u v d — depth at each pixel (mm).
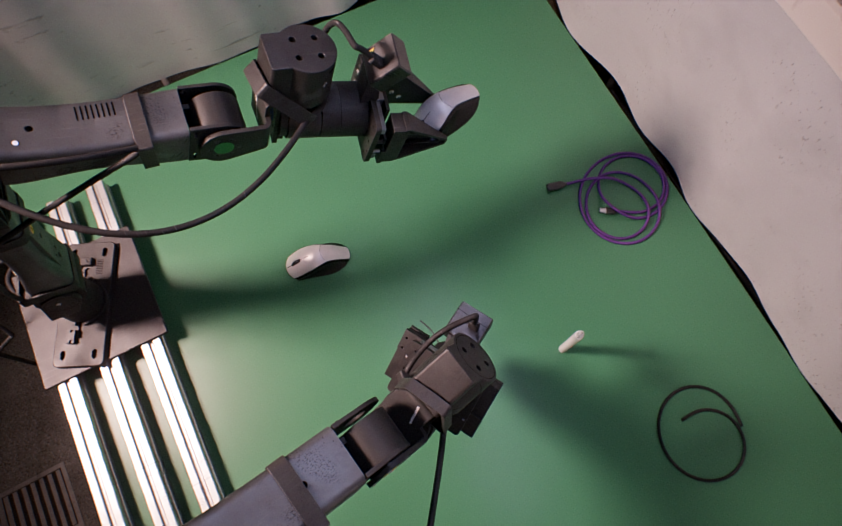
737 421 941
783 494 909
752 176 881
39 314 937
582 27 1116
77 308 855
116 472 898
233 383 946
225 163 1062
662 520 895
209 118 631
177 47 1060
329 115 685
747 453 927
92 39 968
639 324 986
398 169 1064
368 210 1039
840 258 803
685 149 1019
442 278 1004
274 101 621
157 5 963
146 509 888
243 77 1117
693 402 949
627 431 934
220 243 1017
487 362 645
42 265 730
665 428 936
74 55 971
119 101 610
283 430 926
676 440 931
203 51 1087
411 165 1067
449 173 1064
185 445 888
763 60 781
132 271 961
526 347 971
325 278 1001
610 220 1041
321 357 961
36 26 893
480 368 623
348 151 1074
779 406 949
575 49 1148
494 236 1029
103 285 943
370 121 699
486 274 1007
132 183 1048
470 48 1145
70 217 995
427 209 1042
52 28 911
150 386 942
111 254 959
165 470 901
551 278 1007
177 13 990
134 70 1067
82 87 1031
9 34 886
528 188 1057
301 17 1143
